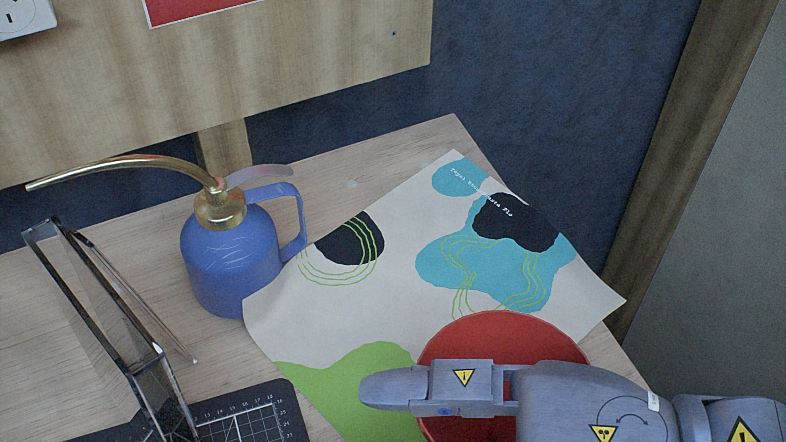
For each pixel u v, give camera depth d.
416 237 0.717
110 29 0.592
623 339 1.558
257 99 0.705
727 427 0.403
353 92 0.874
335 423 0.602
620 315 1.458
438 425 0.504
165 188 0.858
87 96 0.627
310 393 0.616
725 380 1.286
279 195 0.612
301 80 0.711
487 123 1.018
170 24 0.611
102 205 0.834
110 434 0.590
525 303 0.673
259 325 0.650
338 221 0.729
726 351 1.259
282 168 0.602
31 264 0.694
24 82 0.593
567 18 0.946
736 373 1.252
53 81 0.603
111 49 0.605
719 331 1.260
